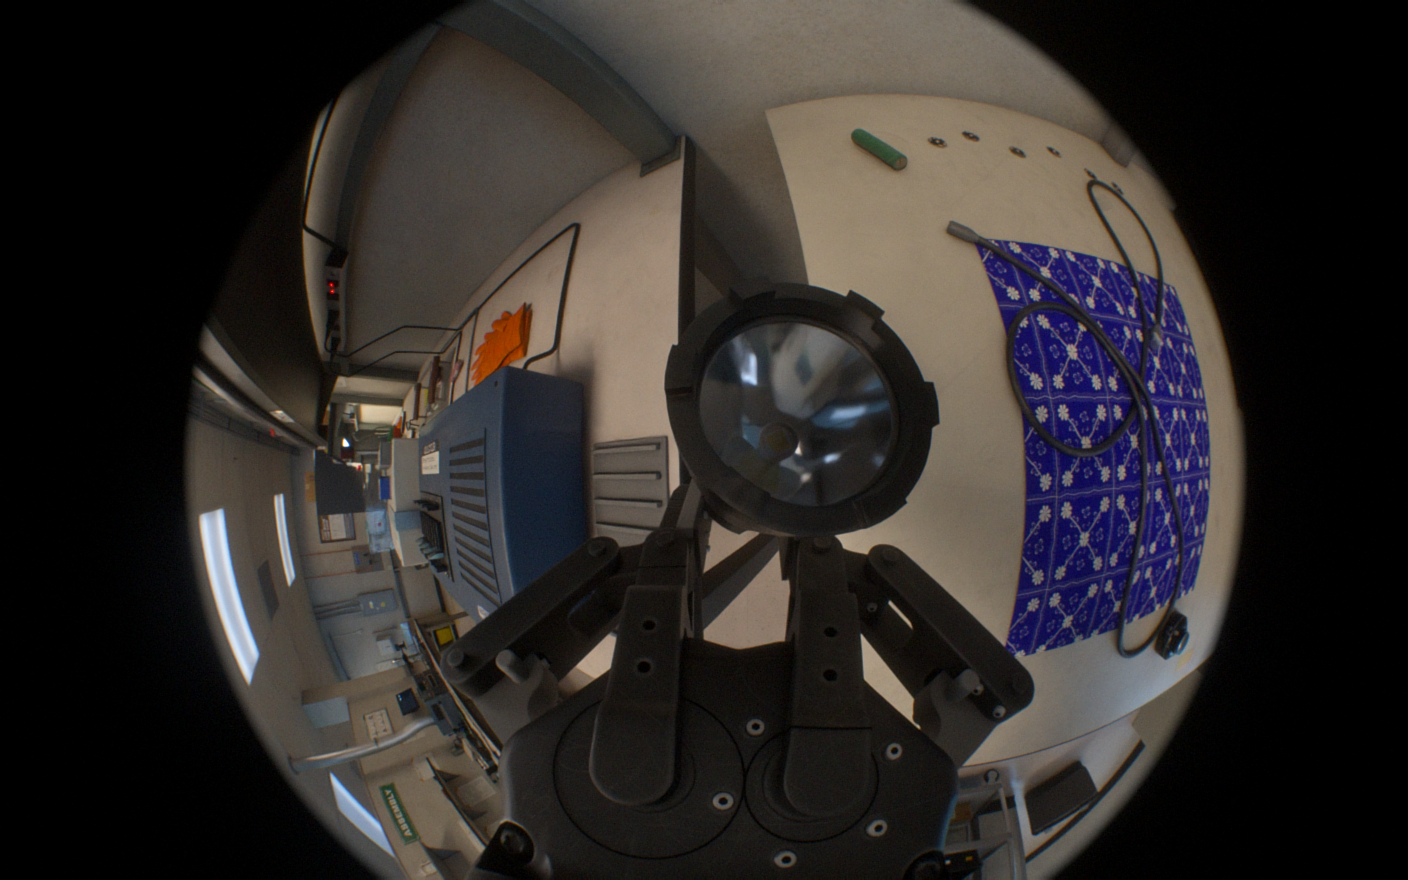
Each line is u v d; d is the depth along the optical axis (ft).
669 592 0.190
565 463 0.861
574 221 1.074
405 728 2.592
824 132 0.546
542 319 1.123
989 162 0.311
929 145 0.398
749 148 0.894
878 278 0.557
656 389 0.831
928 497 0.536
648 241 0.853
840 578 0.212
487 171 0.702
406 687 4.523
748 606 3.847
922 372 0.533
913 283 0.520
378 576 8.609
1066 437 0.360
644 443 0.835
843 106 0.487
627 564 0.257
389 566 9.176
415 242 0.904
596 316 0.952
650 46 0.285
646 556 0.244
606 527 0.881
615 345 0.905
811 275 0.629
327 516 6.123
